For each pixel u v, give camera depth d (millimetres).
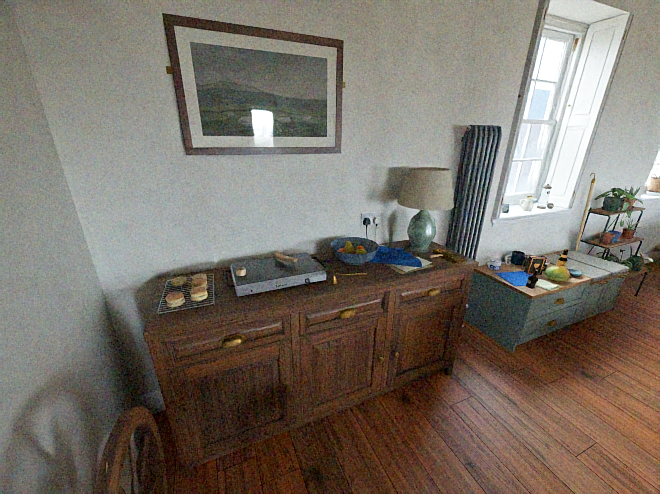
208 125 1331
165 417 1690
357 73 1528
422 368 1857
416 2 1524
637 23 2250
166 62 1202
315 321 1378
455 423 1672
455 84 1788
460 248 2122
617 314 2730
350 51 1476
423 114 1770
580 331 2483
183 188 1386
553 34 2419
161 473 938
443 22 1621
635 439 1593
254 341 1281
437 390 1889
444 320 1779
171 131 1290
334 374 1554
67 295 1077
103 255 1349
